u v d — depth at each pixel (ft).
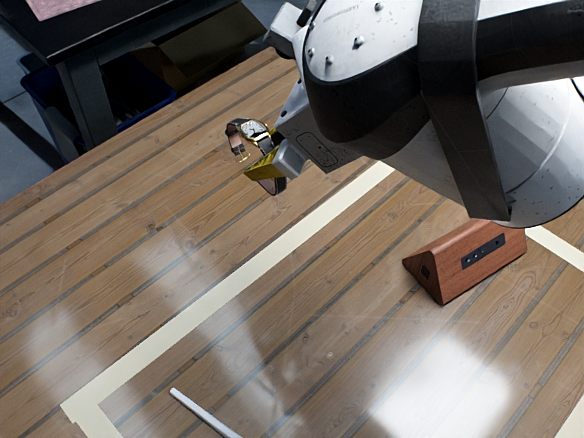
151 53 6.868
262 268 2.378
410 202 2.612
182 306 2.261
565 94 0.891
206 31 6.939
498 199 0.906
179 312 2.243
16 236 2.482
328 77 0.813
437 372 2.082
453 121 0.750
